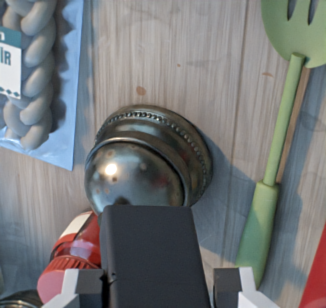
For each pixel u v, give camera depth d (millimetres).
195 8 530
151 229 298
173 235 298
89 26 569
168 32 548
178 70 563
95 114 615
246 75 545
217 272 282
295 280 638
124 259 284
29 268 754
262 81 543
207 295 279
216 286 274
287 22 507
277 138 550
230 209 620
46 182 678
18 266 759
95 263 634
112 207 304
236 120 569
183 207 310
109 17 559
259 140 572
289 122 542
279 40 513
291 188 586
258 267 623
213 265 662
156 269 283
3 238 743
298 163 571
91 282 277
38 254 737
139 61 571
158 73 571
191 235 299
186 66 559
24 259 749
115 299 270
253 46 530
